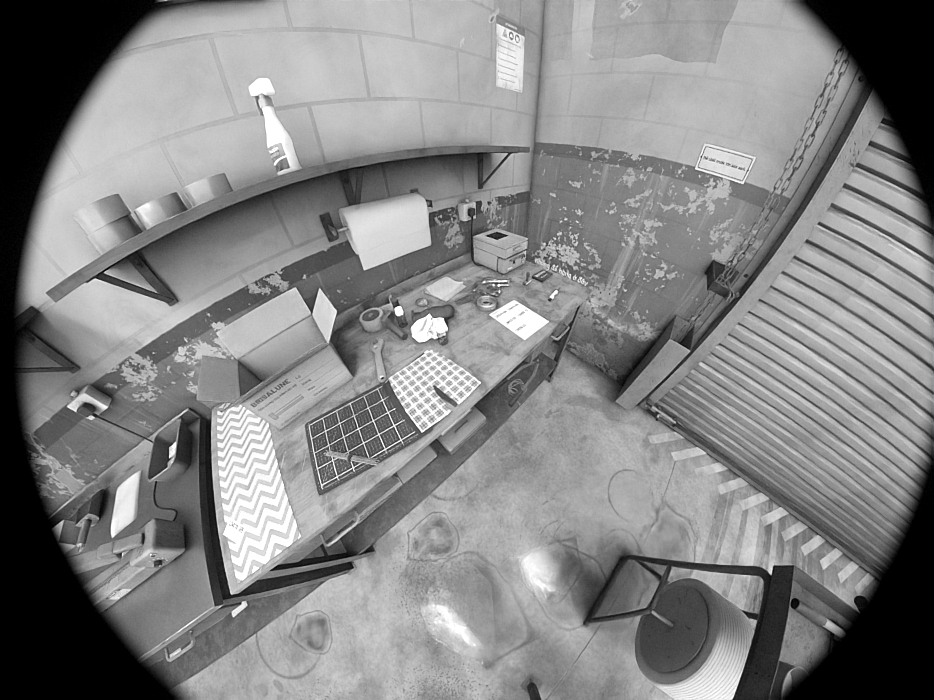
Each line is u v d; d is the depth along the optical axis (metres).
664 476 1.079
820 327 0.481
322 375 0.595
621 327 1.345
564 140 0.963
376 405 0.623
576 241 1.271
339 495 0.446
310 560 0.531
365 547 0.766
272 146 0.347
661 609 0.484
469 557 0.887
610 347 1.489
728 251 0.703
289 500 0.421
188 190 0.264
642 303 1.157
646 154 0.748
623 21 0.459
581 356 1.748
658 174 0.762
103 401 0.272
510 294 1.013
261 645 0.473
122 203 0.185
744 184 0.537
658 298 1.069
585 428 1.354
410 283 1.036
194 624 0.183
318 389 0.605
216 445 0.490
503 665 0.547
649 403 1.318
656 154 0.719
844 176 0.251
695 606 0.391
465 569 0.847
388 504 0.908
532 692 0.433
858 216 0.267
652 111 0.626
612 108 0.721
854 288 0.344
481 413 1.176
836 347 0.450
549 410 1.460
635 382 1.178
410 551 0.898
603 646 0.559
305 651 0.508
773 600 0.190
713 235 0.722
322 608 0.661
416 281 1.056
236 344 0.521
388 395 0.645
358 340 0.822
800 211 0.411
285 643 0.511
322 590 0.719
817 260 0.422
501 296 1.003
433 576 0.821
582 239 1.235
